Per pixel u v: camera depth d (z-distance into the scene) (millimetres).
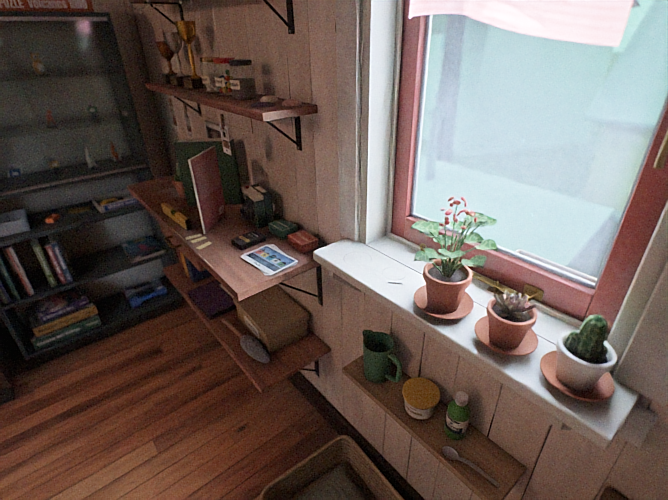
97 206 1934
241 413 1702
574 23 528
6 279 1741
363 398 1369
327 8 884
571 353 603
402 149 962
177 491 1415
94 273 1990
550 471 822
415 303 799
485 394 896
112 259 2112
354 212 1032
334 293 1286
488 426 924
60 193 1976
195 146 1399
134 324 2224
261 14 1089
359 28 821
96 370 1938
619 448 684
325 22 904
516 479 845
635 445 643
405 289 873
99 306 2238
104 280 2277
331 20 887
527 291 806
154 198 1593
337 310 1308
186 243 1244
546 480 839
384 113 922
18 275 1785
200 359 1990
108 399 1781
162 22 1670
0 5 1429
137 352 2043
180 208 1496
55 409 1738
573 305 753
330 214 1150
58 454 1550
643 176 599
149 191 1666
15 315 1988
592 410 588
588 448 732
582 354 596
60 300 2020
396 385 1076
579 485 776
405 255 1005
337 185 1076
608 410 587
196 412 1711
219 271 1091
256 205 1283
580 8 518
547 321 768
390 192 1029
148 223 2318
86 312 2037
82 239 2121
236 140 1483
